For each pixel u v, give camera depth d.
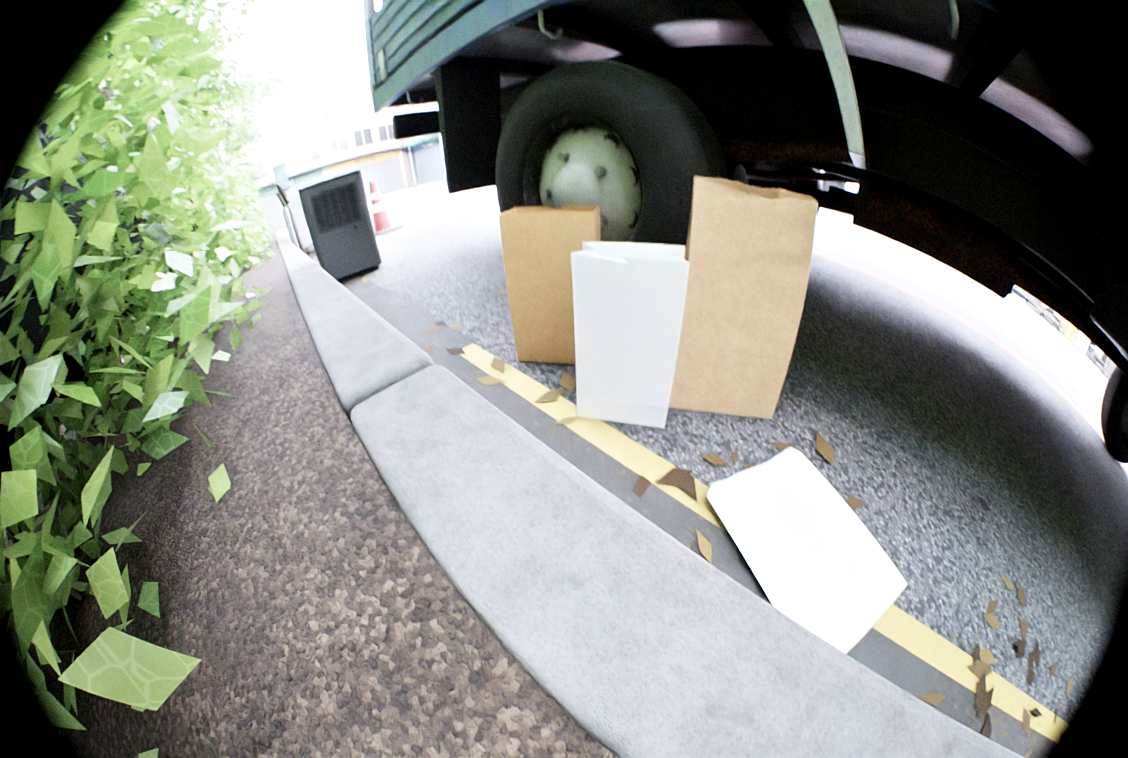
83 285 0.117
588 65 0.414
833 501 0.359
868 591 0.260
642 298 0.390
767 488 0.367
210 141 0.274
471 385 0.622
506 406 0.570
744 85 0.486
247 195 1.911
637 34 0.543
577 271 0.388
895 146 0.336
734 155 0.559
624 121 0.442
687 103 0.405
